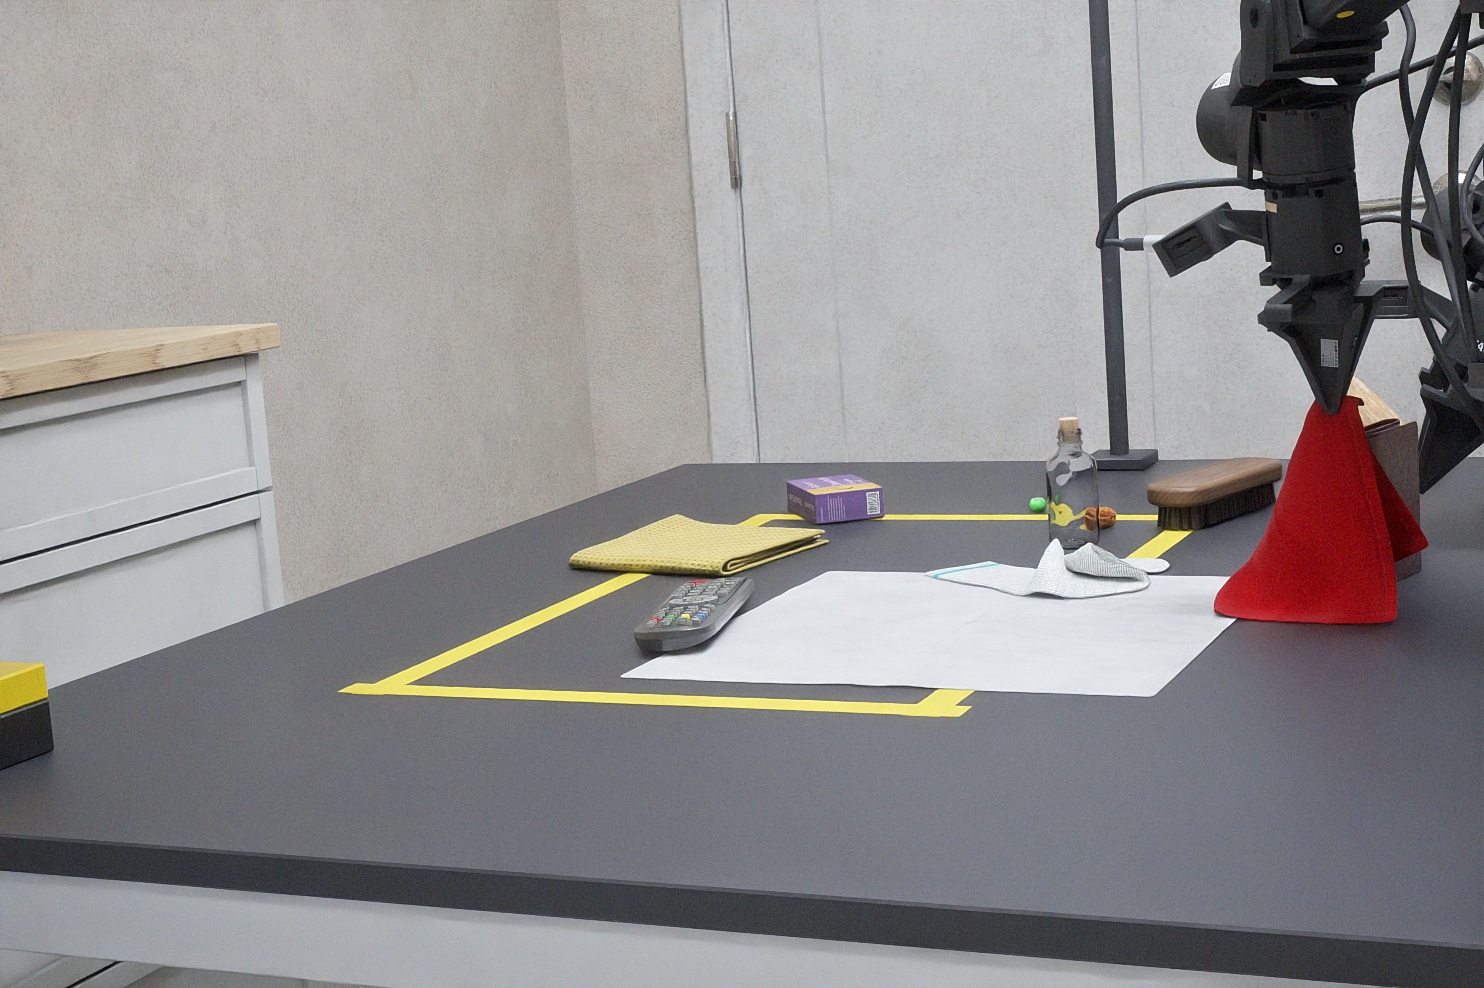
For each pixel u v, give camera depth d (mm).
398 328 2844
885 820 1151
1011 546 1864
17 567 1832
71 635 1899
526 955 1126
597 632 1647
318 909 1174
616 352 3259
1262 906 989
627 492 2304
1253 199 2875
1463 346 1722
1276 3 1419
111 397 1933
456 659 1591
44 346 2026
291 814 1238
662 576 1843
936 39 3007
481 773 1293
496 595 1813
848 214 3096
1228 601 1563
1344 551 1518
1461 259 1252
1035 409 3034
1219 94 1517
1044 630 1544
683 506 2190
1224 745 1241
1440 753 1197
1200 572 1706
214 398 2069
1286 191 1464
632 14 3165
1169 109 2899
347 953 1171
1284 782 1166
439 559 1996
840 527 2011
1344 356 1485
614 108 3199
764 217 3134
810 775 1241
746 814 1178
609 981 1109
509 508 3084
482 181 3024
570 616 1711
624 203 3216
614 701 1437
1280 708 1309
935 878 1057
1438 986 935
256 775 1323
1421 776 1160
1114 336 2218
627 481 3286
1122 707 1336
